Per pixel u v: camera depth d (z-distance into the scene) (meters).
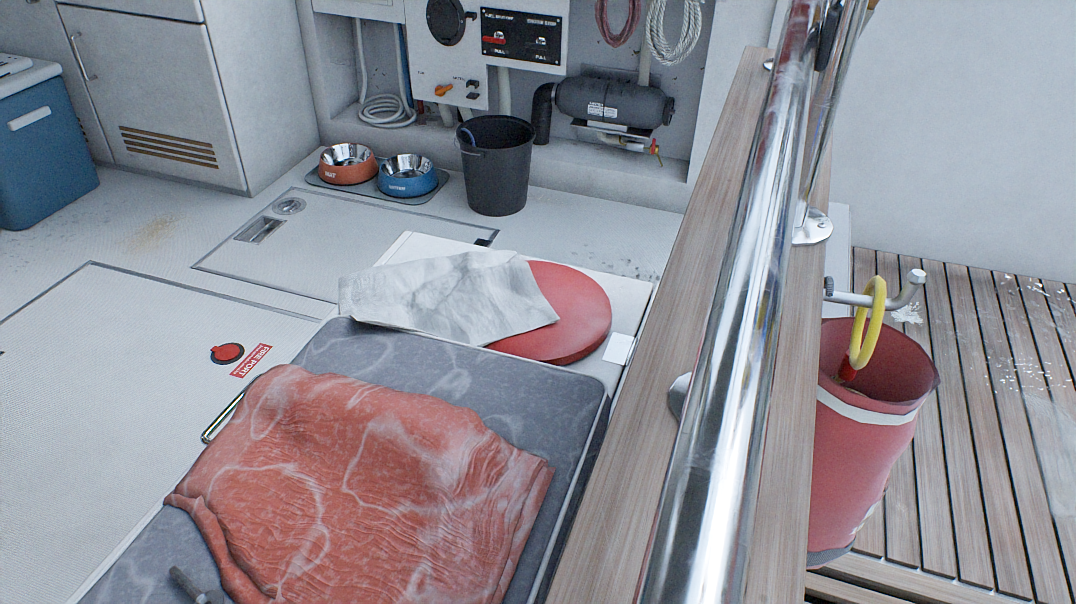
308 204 2.124
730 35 1.790
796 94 0.381
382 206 2.121
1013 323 1.758
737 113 0.744
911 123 1.720
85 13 1.914
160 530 0.694
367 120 2.303
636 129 2.123
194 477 0.726
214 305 1.750
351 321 0.944
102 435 1.428
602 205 2.153
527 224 2.063
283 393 0.786
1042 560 1.252
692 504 0.178
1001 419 1.510
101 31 1.932
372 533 0.674
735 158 0.666
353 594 0.627
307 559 0.655
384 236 2.000
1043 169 1.694
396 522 0.681
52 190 2.025
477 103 2.132
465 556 0.662
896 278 1.894
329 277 1.848
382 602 0.624
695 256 0.541
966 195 1.781
